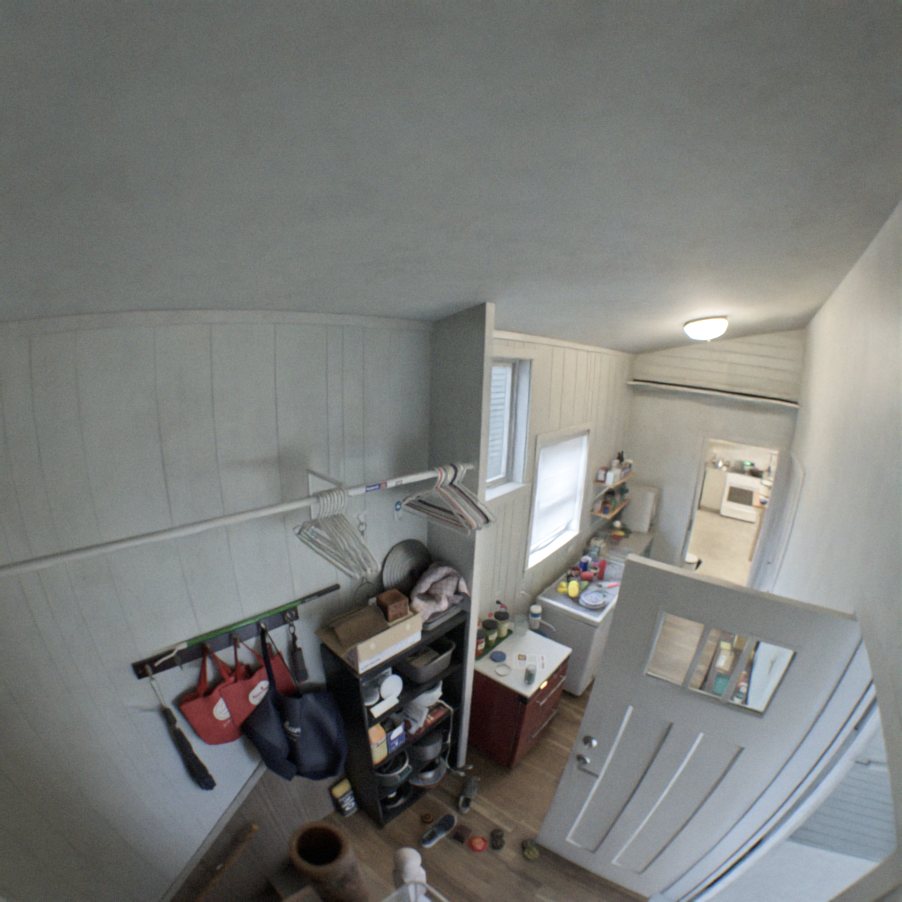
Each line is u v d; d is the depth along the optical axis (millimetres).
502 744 2306
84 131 292
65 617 864
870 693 702
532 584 3240
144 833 997
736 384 3555
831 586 1086
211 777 1243
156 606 1121
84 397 872
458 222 907
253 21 249
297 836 474
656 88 423
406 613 1714
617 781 1354
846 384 1349
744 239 1030
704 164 633
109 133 321
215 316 1128
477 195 784
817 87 310
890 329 773
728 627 1024
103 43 185
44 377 764
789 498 2972
